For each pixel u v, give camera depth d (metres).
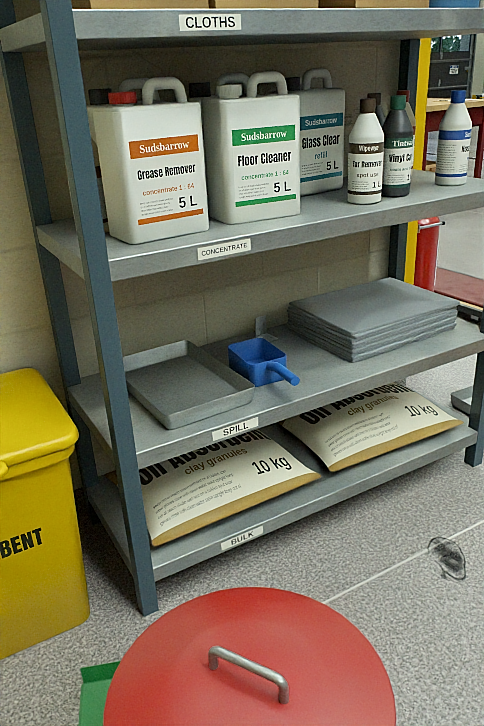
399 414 1.877
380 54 1.803
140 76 1.492
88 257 1.119
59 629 1.458
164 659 0.813
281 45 1.643
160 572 1.475
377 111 1.653
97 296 1.154
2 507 1.256
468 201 1.552
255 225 1.338
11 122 1.389
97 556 1.697
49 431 1.266
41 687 1.339
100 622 1.491
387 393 1.959
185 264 1.222
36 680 1.355
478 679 1.307
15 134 1.377
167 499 1.569
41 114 1.414
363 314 1.749
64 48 0.982
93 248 1.118
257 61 1.625
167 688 0.770
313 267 1.957
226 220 1.354
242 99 1.259
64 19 0.968
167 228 1.258
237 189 1.324
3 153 1.403
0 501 1.249
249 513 1.625
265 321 1.866
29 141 1.371
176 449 1.371
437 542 1.683
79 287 1.601
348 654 0.813
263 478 1.653
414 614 1.468
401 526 1.748
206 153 1.370
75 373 1.620
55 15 0.960
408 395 1.984
